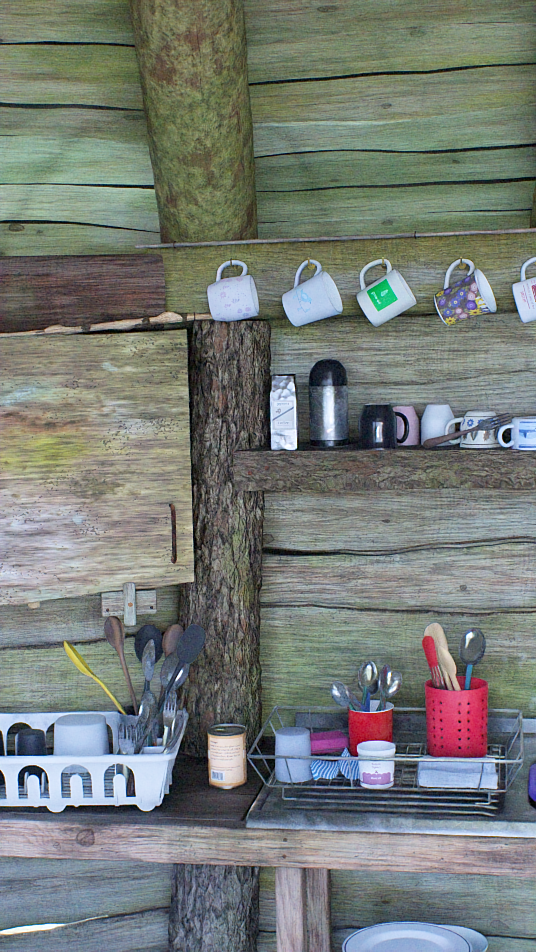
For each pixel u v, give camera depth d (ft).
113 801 9.753
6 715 10.727
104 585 10.359
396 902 11.388
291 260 10.350
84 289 10.301
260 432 10.738
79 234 11.514
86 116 10.261
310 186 11.061
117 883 11.462
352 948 9.807
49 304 10.284
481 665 11.096
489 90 9.995
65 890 11.399
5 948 11.375
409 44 9.626
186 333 10.286
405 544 11.104
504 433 10.887
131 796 10.060
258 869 11.157
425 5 9.298
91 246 11.677
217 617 10.772
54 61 9.721
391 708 10.184
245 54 9.233
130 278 10.367
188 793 10.092
